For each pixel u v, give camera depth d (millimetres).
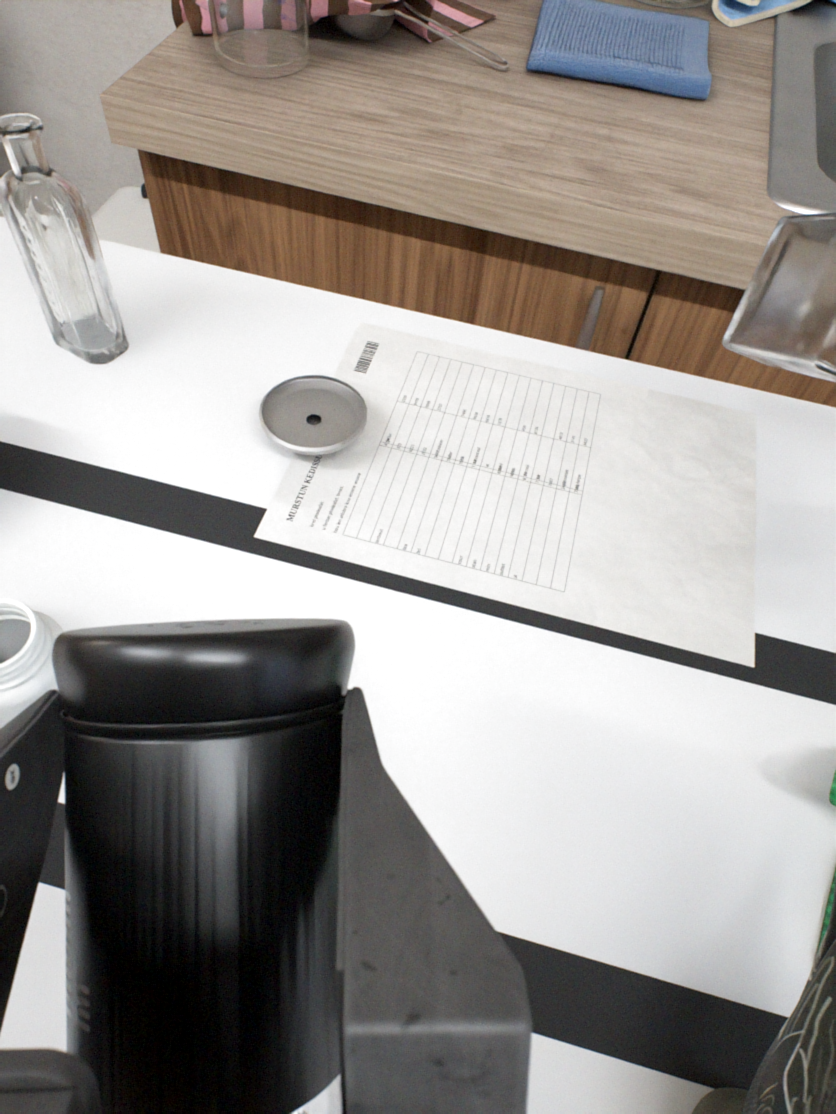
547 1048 325
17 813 139
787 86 701
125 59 1213
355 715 146
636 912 358
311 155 602
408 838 113
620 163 609
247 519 471
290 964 139
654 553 478
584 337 658
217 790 134
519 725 407
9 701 324
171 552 453
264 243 715
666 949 350
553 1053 324
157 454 496
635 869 369
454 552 468
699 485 513
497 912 354
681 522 494
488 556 468
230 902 134
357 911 100
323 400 506
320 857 145
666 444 533
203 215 710
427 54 695
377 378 550
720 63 728
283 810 139
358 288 725
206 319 574
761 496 513
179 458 495
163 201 711
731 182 604
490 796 384
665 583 466
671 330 668
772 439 544
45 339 549
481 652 430
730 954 351
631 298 655
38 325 557
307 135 599
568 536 481
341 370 552
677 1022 333
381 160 589
